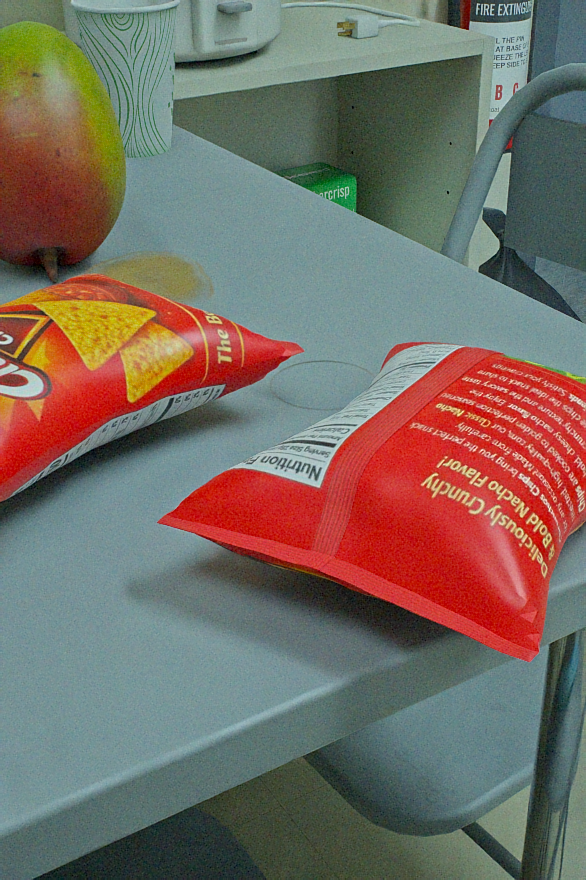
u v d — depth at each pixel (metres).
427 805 0.693
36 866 0.330
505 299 0.635
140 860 0.660
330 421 0.406
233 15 1.206
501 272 1.728
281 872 1.207
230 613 0.398
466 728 0.749
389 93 1.559
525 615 0.338
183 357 0.473
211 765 0.351
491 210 1.738
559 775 0.583
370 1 1.652
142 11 0.820
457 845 1.235
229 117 1.591
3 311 0.477
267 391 0.543
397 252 0.700
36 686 0.367
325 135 1.684
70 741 0.346
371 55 1.300
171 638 0.387
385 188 1.626
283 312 0.623
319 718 0.368
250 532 0.385
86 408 0.444
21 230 0.634
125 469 0.483
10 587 0.413
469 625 0.344
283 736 0.362
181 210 0.773
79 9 0.829
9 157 0.614
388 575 0.363
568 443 0.399
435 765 0.721
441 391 0.409
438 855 1.224
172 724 0.352
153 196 0.799
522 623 0.337
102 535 0.440
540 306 0.626
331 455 0.383
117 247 0.713
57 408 0.434
